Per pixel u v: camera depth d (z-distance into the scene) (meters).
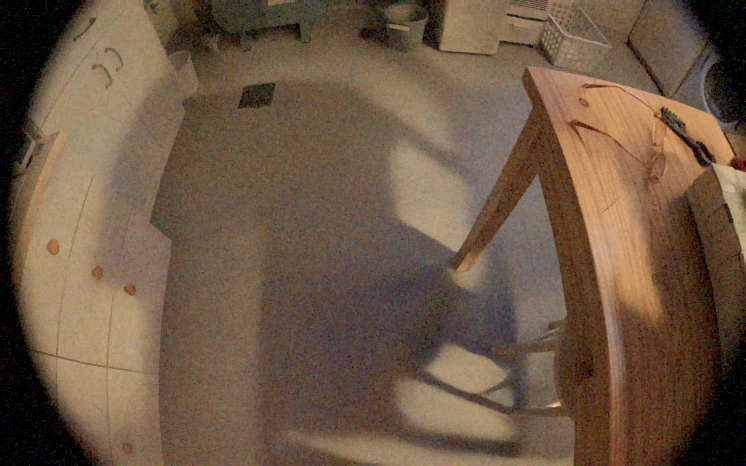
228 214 1.130
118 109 0.805
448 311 0.996
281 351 0.940
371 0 1.675
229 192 1.168
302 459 0.799
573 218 0.322
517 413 0.812
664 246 0.288
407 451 0.817
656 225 0.299
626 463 0.194
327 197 1.157
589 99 0.378
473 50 1.466
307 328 0.972
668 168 0.336
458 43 1.431
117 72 0.757
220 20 1.293
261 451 0.802
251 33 1.537
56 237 0.462
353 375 0.915
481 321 0.981
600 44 1.279
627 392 0.227
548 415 0.647
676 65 1.270
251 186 1.178
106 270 0.643
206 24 1.445
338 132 1.277
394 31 1.382
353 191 1.166
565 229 0.385
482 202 1.151
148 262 0.846
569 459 0.768
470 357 0.935
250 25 1.373
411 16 1.448
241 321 0.975
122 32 0.723
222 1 1.208
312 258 1.065
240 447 0.801
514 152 0.539
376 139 1.261
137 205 0.965
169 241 0.977
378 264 1.058
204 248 1.075
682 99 1.323
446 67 1.452
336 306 1.002
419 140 1.260
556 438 0.807
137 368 0.710
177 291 1.007
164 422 0.808
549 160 0.419
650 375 0.231
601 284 0.273
